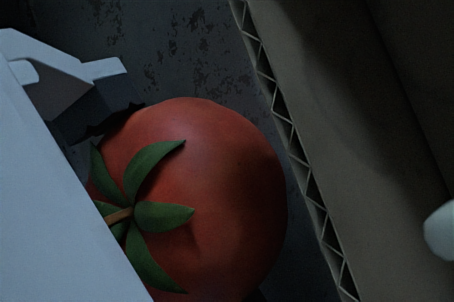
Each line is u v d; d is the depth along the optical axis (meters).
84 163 0.229
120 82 0.162
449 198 0.138
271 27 0.112
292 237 0.173
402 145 0.132
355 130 0.119
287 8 0.119
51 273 0.106
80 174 0.230
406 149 0.132
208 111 0.155
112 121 0.168
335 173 0.108
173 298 0.148
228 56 0.182
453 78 0.134
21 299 0.100
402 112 0.138
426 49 0.137
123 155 0.153
